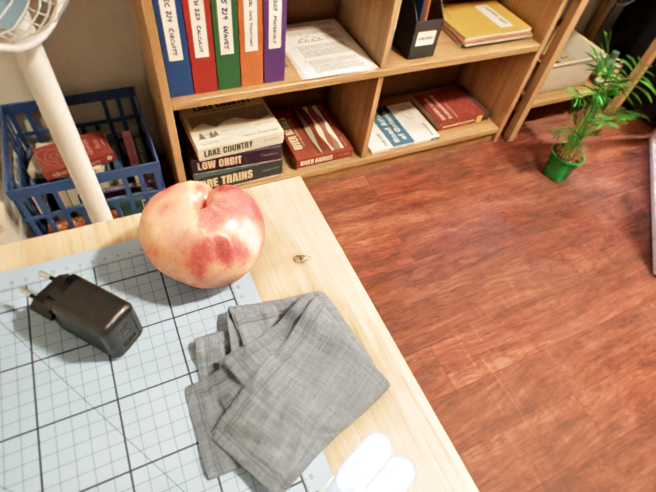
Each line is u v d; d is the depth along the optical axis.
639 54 1.912
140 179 1.139
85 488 0.287
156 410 0.320
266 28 1.050
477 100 1.787
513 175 1.669
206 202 0.357
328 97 1.632
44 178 1.226
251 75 1.126
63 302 0.313
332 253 0.426
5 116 1.185
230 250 0.334
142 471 0.296
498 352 1.214
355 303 0.395
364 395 0.326
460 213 1.518
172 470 0.298
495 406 1.122
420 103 1.709
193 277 0.342
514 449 1.063
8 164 1.082
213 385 0.329
